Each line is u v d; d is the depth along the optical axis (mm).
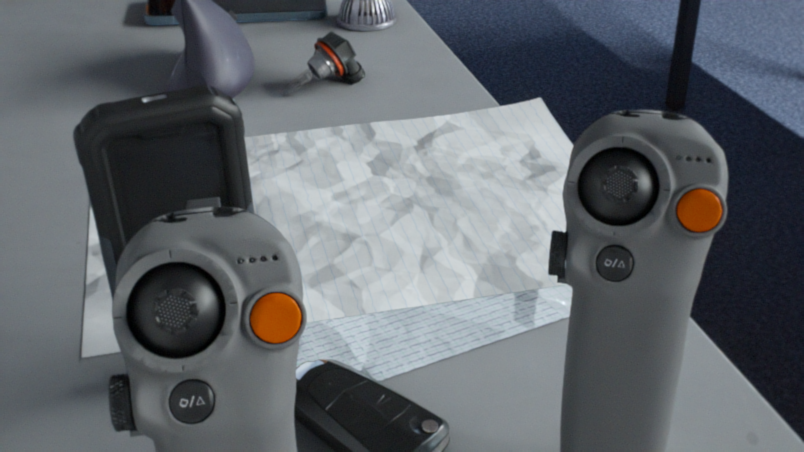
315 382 409
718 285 1980
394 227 540
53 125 659
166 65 748
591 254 306
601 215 304
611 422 327
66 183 589
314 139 635
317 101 689
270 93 702
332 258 514
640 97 2774
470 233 534
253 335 253
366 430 385
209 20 684
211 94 376
